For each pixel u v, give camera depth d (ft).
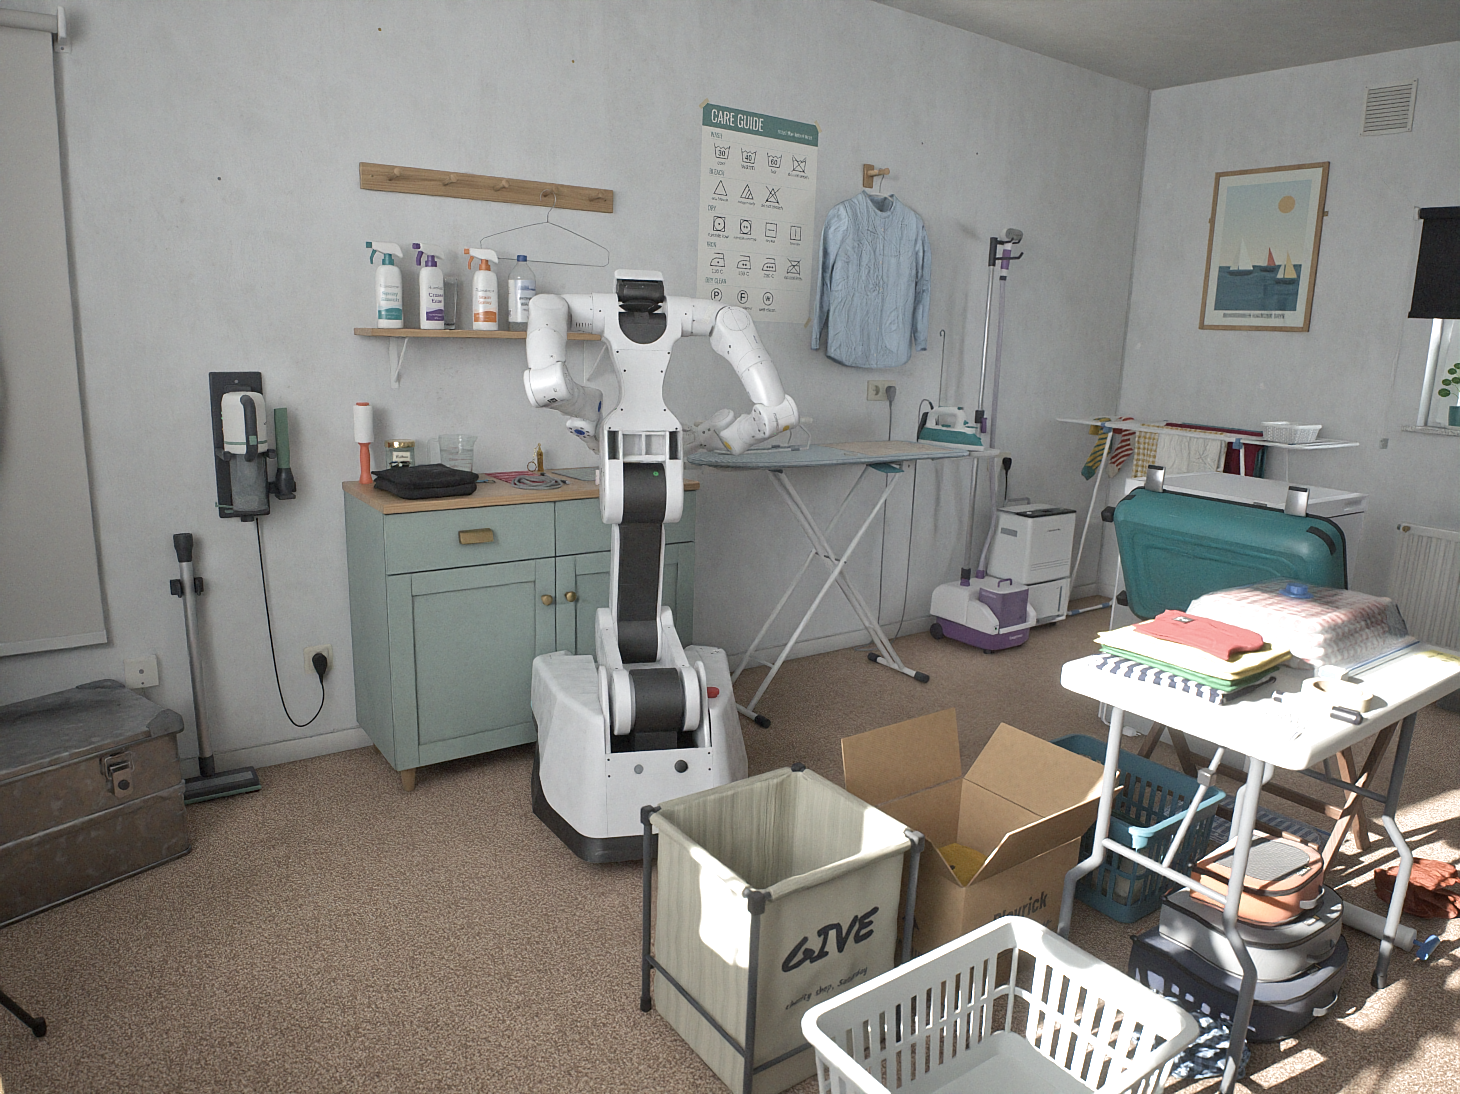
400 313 8.737
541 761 8.040
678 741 8.070
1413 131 11.977
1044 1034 5.525
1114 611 10.676
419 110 8.784
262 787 8.719
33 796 6.549
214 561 8.552
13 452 7.424
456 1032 5.771
